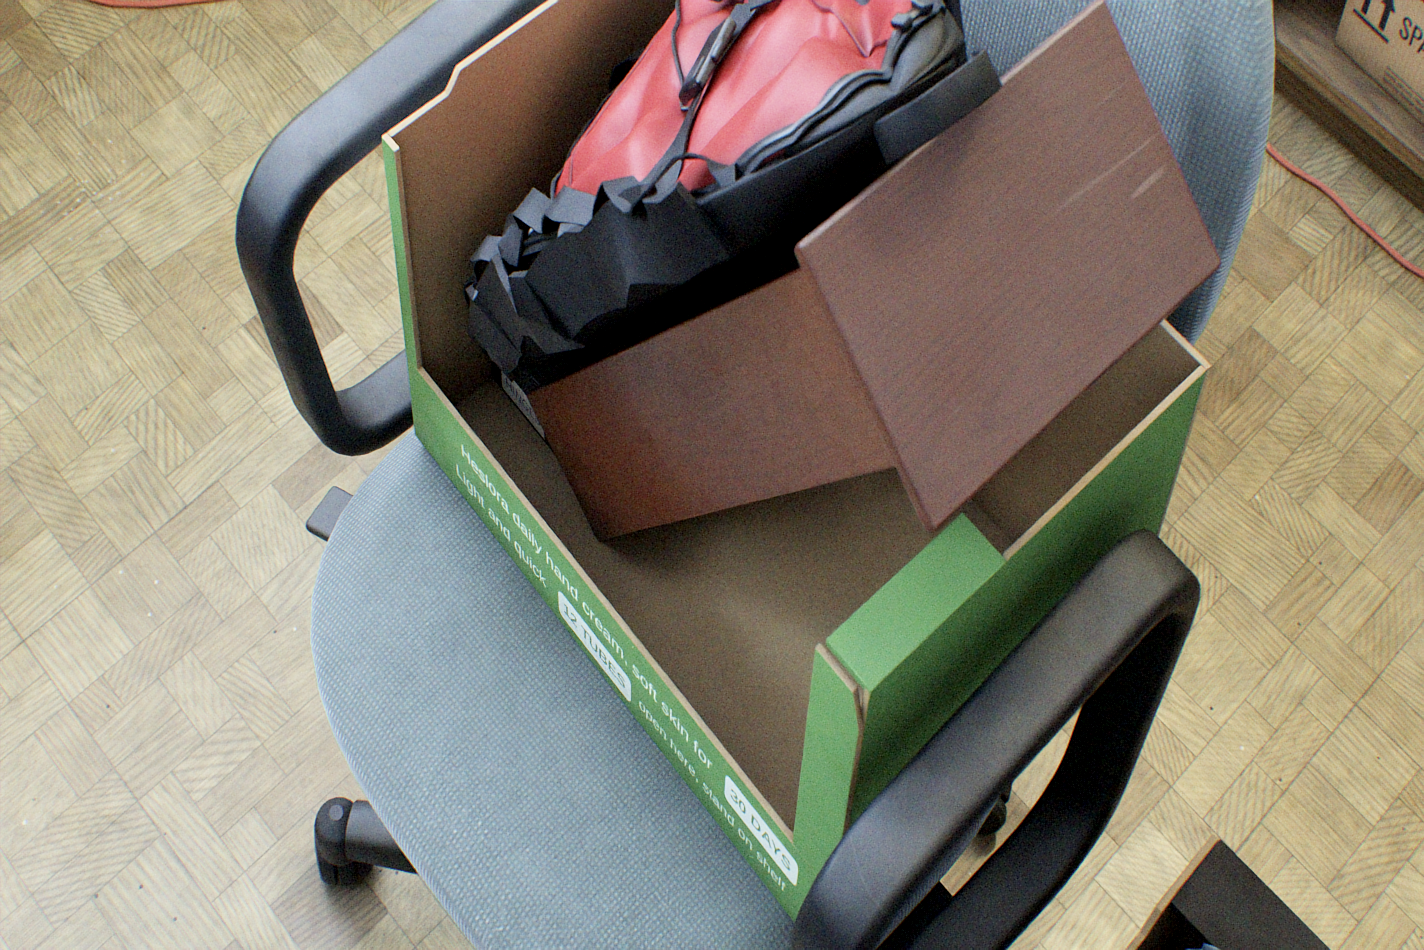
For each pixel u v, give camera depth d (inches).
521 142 54.95
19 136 89.96
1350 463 83.83
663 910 52.51
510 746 54.60
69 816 74.66
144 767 75.68
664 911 52.50
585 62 55.03
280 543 80.45
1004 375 41.17
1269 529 82.18
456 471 57.75
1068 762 54.67
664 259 42.75
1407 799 76.64
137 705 76.89
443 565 57.20
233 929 72.78
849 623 44.17
